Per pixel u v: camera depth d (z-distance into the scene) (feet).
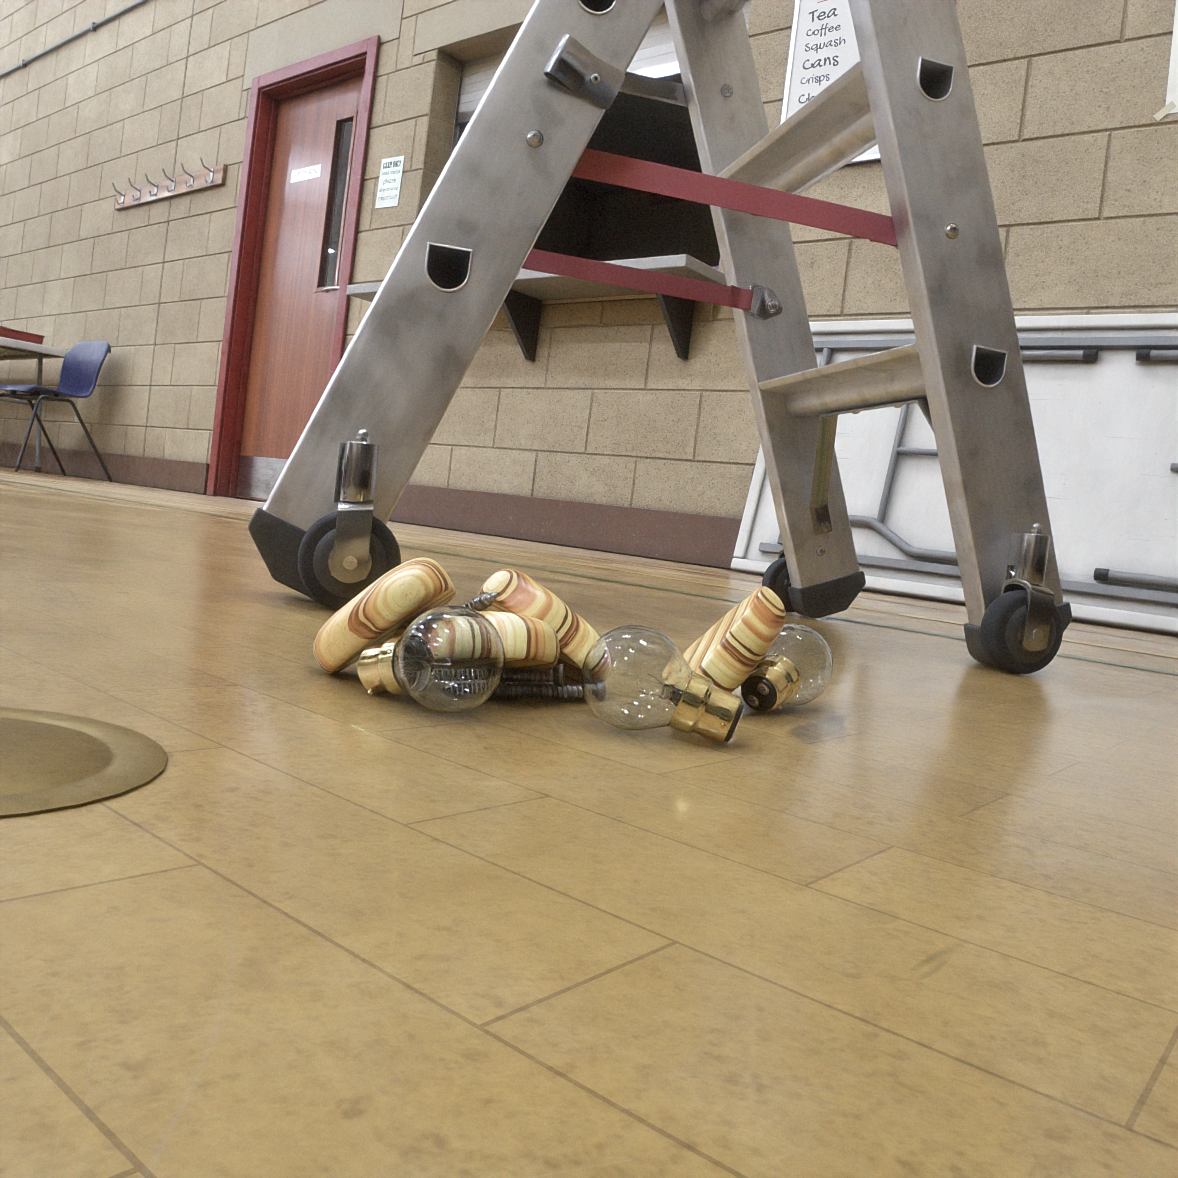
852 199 9.508
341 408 2.558
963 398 2.980
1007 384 3.012
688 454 10.608
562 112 2.625
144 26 18.716
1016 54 8.563
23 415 21.533
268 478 15.998
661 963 0.671
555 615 1.625
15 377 21.893
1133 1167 0.488
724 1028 0.590
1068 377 8.052
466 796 1.010
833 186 9.638
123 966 0.573
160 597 2.302
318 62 14.937
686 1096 0.512
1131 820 1.246
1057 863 1.018
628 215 21.233
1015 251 8.537
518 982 0.618
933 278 2.922
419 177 13.483
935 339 2.942
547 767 1.170
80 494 9.052
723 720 1.384
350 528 2.421
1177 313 7.610
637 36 2.654
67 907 0.639
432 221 2.571
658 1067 0.538
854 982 0.676
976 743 1.681
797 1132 0.491
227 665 1.561
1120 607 7.415
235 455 16.487
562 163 2.637
